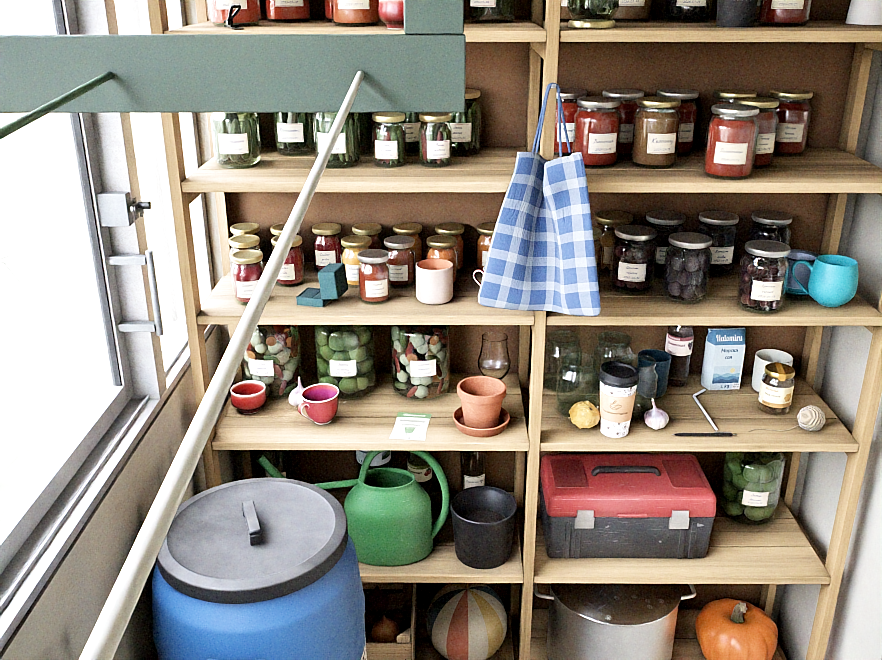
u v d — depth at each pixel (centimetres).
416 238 204.1
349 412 205.0
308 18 192.3
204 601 145.4
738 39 158.8
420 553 209.9
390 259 193.8
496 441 192.4
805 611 235.8
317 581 150.4
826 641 211.7
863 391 189.3
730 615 233.3
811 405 197.0
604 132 177.7
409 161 187.7
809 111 189.9
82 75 41.7
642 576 205.4
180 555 151.4
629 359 223.3
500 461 235.3
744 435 194.6
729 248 200.1
